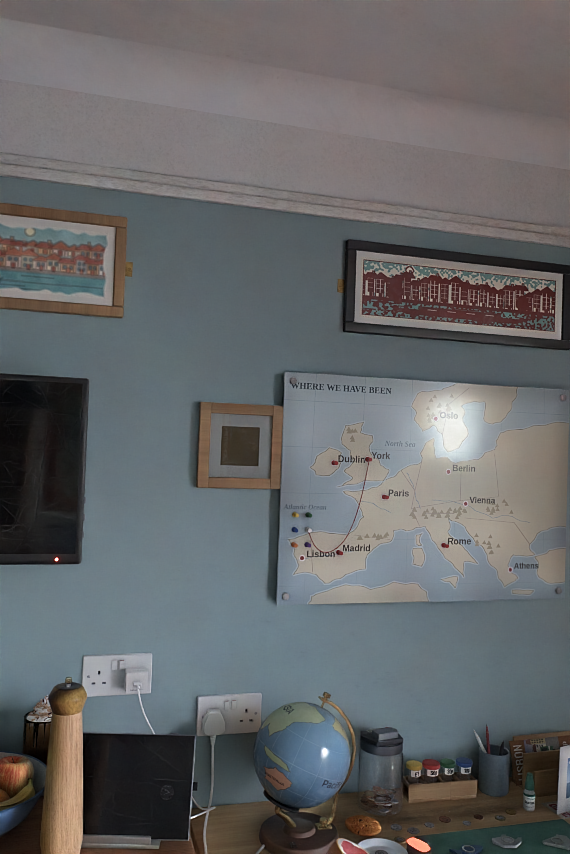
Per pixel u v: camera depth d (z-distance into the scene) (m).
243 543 1.691
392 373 1.799
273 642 1.706
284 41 1.538
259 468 1.690
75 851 1.219
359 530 1.742
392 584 1.762
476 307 1.853
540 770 1.763
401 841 1.528
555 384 1.924
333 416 1.730
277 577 1.686
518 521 1.858
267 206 1.711
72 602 1.587
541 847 1.524
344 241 1.772
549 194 1.930
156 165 1.653
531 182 1.916
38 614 1.567
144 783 1.338
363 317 1.770
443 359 1.837
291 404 1.702
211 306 1.681
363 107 1.765
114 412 1.618
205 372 1.674
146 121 1.649
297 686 1.719
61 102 1.600
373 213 1.783
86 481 1.599
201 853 1.462
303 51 1.574
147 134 1.649
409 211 1.796
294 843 1.463
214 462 1.662
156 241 1.650
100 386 1.611
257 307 1.710
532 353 1.907
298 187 1.743
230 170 1.699
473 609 1.847
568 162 1.944
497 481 1.844
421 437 1.790
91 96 1.618
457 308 1.838
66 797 1.210
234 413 1.667
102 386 1.612
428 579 1.788
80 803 1.229
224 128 1.697
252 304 1.707
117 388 1.621
